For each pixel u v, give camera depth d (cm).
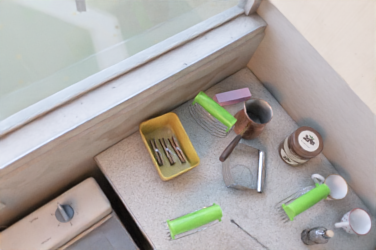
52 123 60.3
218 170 80.6
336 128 79.5
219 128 84.4
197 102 78.5
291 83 84.2
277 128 88.5
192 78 75.3
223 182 79.6
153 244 71.2
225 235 74.7
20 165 58.5
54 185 76.5
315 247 77.4
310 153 77.1
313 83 78.1
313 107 82.2
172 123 81.4
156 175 77.3
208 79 83.6
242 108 89.0
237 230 75.7
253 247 74.8
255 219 77.5
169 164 78.6
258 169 81.1
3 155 56.3
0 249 65.9
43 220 69.8
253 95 91.4
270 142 86.4
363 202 84.8
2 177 57.7
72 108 62.1
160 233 72.3
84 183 74.6
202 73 76.8
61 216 69.4
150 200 74.7
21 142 57.8
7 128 57.5
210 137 83.8
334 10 33.7
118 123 69.5
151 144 78.9
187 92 81.5
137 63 67.7
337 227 78.0
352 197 84.4
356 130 74.6
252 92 91.7
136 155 78.3
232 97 86.6
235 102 88.8
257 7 79.2
